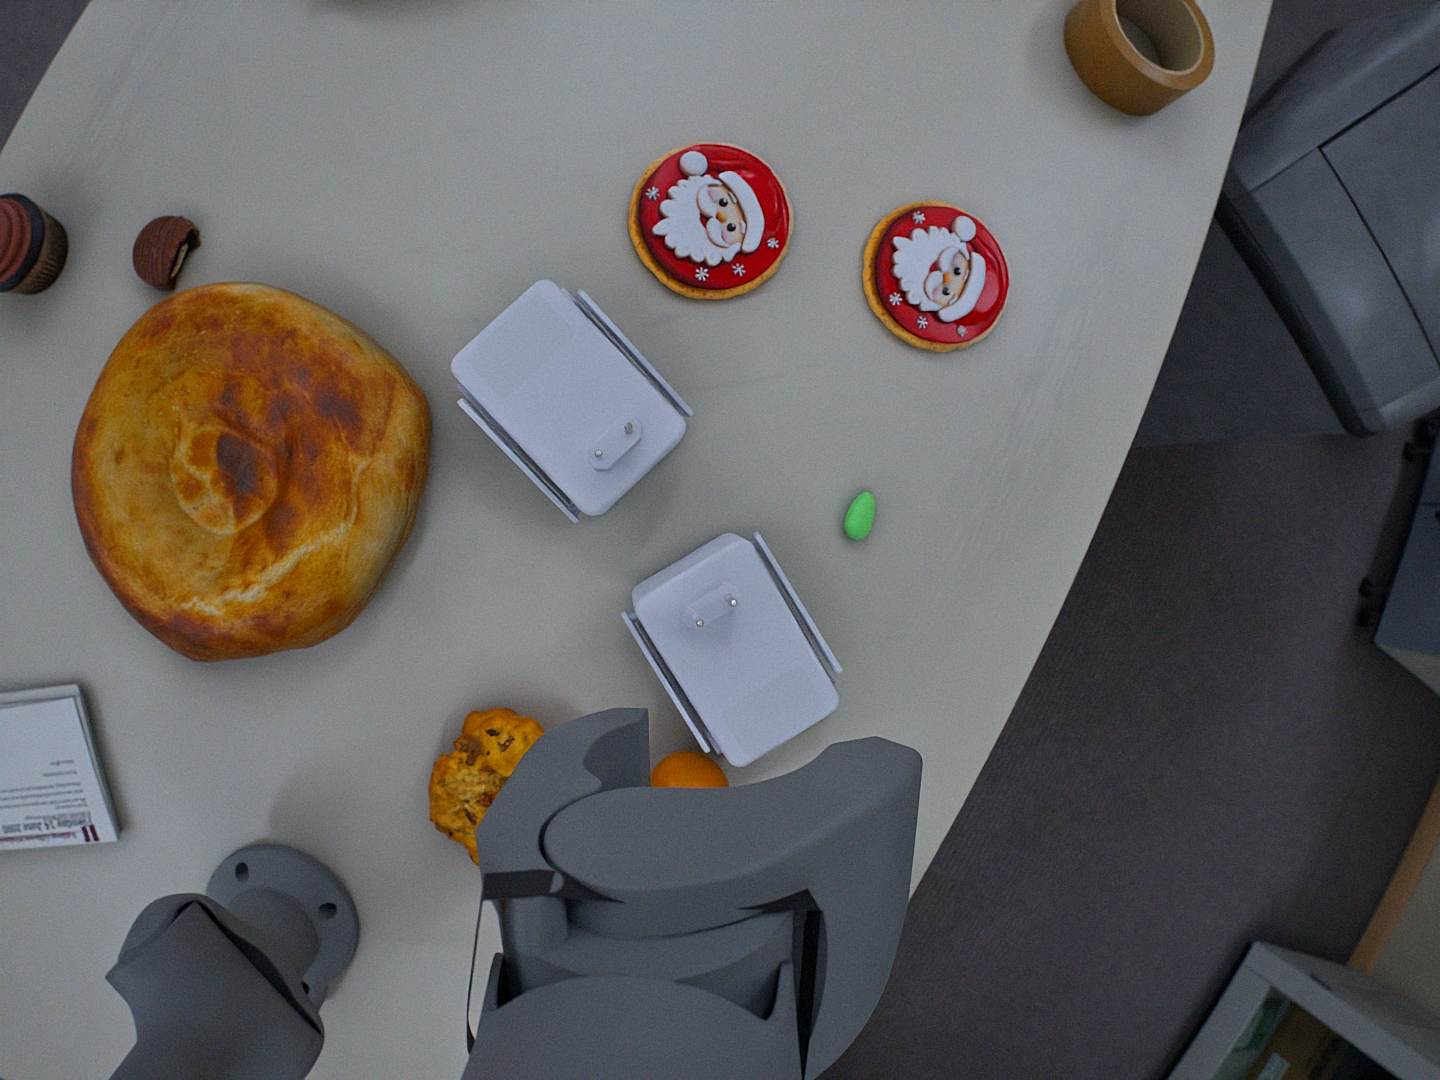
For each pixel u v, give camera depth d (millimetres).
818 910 147
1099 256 471
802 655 410
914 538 463
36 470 378
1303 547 1376
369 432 376
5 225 318
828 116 438
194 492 378
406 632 422
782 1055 118
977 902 1309
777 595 404
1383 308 572
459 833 406
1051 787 1314
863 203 445
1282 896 1444
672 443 391
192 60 375
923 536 463
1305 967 1277
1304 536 1375
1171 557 1321
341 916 413
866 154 443
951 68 447
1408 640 1229
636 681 443
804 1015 157
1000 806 1300
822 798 169
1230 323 729
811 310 444
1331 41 611
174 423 371
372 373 375
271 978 357
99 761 393
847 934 168
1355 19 1344
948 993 1317
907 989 1302
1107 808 1338
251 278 394
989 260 444
